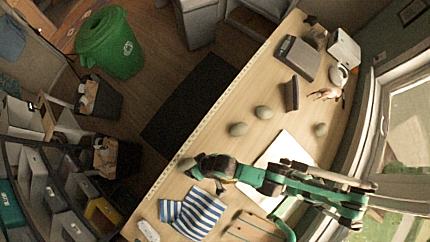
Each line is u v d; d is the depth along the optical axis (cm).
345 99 73.0
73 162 79.8
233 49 172.1
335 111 70.1
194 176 33.4
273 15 129.6
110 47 95.0
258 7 131.3
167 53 162.8
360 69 79.5
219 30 177.0
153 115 145.9
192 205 52.5
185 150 58.6
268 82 68.9
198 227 46.5
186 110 150.1
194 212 50.8
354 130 60.9
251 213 54.2
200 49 167.9
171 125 145.3
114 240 69.9
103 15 85.2
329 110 69.7
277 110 66.3
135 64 142.2
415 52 27.3
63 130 77.0
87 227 43.0
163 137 141.8
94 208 71.6
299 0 124.6
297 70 69.7
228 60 167.9
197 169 32.5
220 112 63.5
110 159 90.2
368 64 71.1
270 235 51.0
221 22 180.6
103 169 85.9
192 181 56.1
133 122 141.8
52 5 175.2
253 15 169.2
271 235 51.1
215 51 169.0
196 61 163.7
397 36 43.3
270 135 63.5
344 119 69.9
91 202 65.1
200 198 53.4
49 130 62.5
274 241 50.3
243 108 64.9
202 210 50.2
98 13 85.5
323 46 80.1
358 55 66.5
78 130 97.5
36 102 63.6
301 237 45.0
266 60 71.6
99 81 97.8
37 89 101.7
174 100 151.1
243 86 67.1
